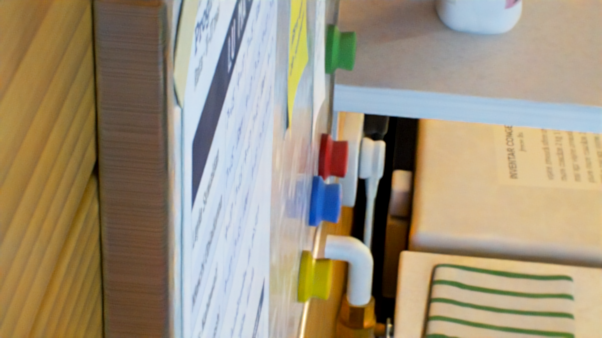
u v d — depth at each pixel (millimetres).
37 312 307
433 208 2008
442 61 1159
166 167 342
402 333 1801
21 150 276
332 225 1568
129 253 354
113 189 345
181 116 377
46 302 311
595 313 1845
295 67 706
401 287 1872
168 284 360
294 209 801
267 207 630
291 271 821
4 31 258
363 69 1145
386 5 1227
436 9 1207
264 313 656
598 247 1955
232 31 456
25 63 273
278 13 611
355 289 1484
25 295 289
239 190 511
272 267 693
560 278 1873
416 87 1127
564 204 2027
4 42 258
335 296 1815
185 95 375
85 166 333
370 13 1216
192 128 392
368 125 1710
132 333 367
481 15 1181
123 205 347
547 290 1860
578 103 1117
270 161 625
